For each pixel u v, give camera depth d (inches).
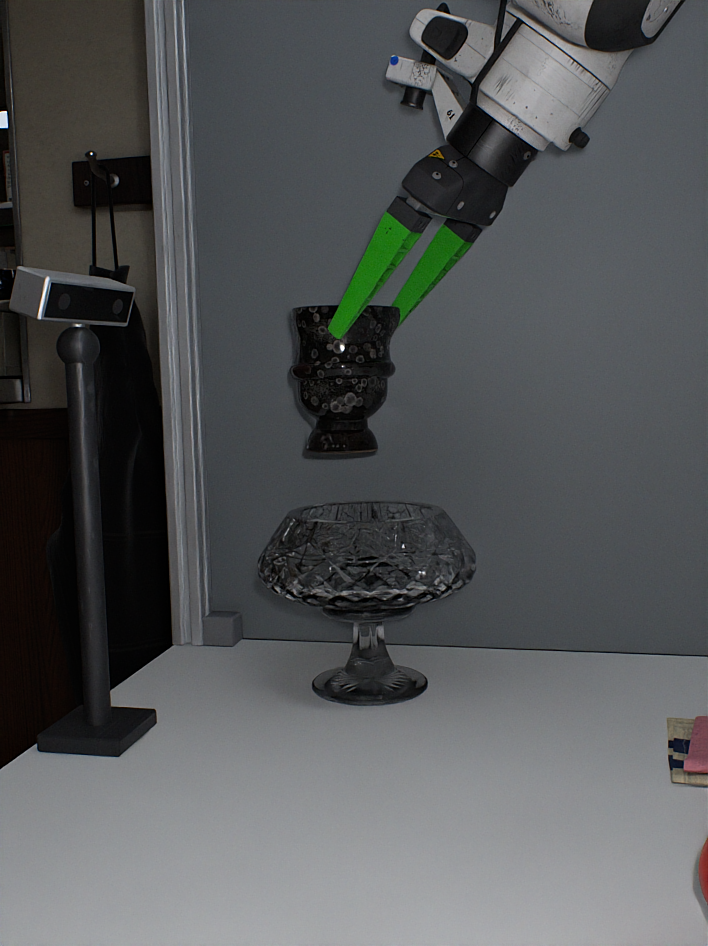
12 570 62.74
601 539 31.47
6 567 62.82
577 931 16.02
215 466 34.15
